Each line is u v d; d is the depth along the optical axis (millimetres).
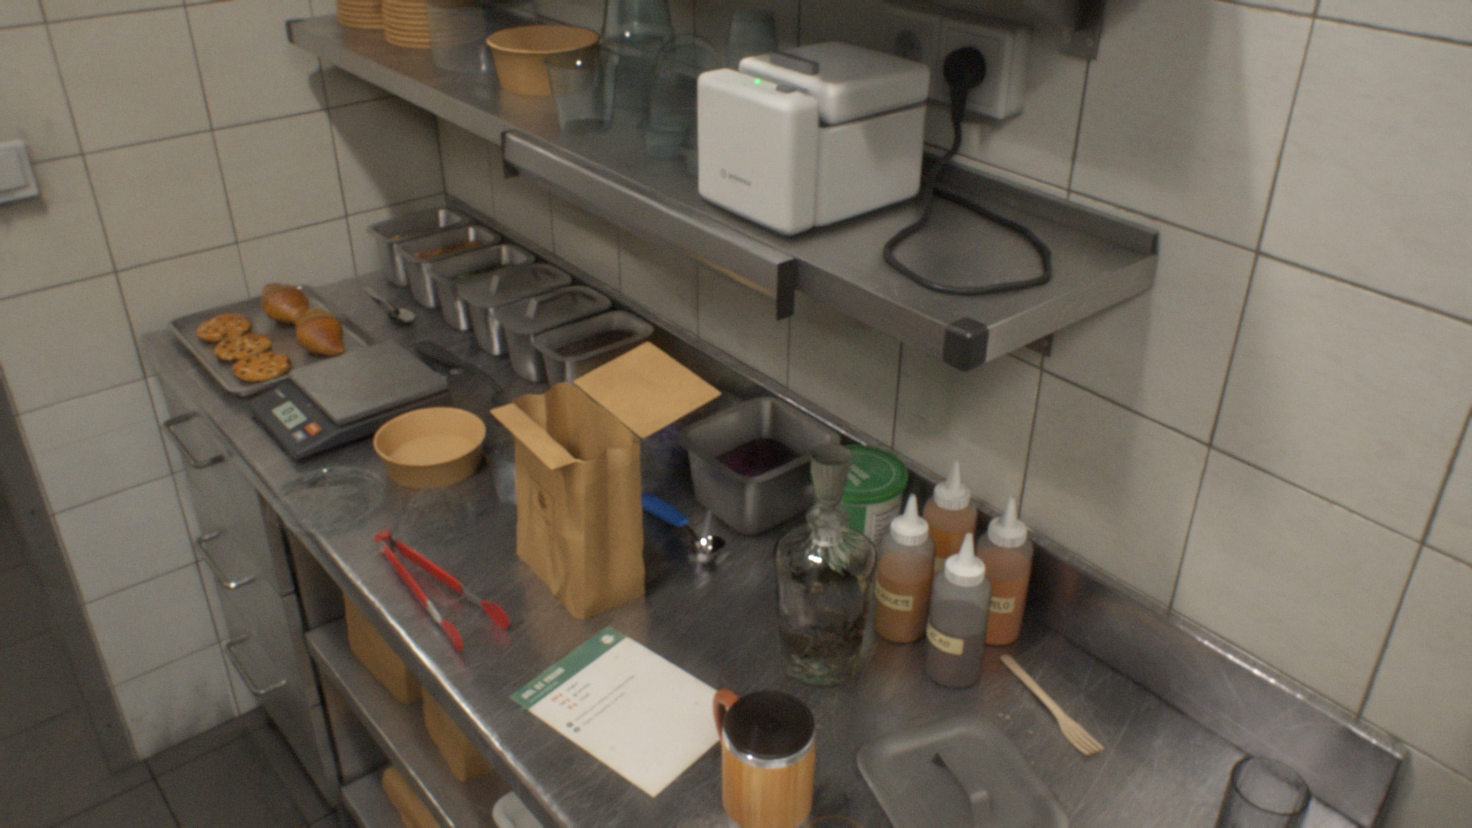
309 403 1729
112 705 2265
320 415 1700
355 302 2098
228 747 2390
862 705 1255
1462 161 888
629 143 1385
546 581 1425
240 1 1919
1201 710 1228
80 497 2071
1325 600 1096
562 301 1877
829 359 1545
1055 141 1164
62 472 2034
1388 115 918
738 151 1135
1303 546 1095
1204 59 1019
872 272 1071
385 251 2119
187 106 1931
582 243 1947
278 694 2113
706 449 1572
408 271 2067
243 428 1729
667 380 1394
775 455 1585
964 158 1261
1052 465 1303
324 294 2126
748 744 1057
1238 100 1007
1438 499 985
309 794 2288
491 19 1916
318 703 1962
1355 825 1124
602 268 1922
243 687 2444
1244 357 1080
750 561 1467
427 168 2249
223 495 1923
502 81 1573
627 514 1342
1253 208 1028
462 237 2138
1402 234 938
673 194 1240
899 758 1188
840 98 1095
